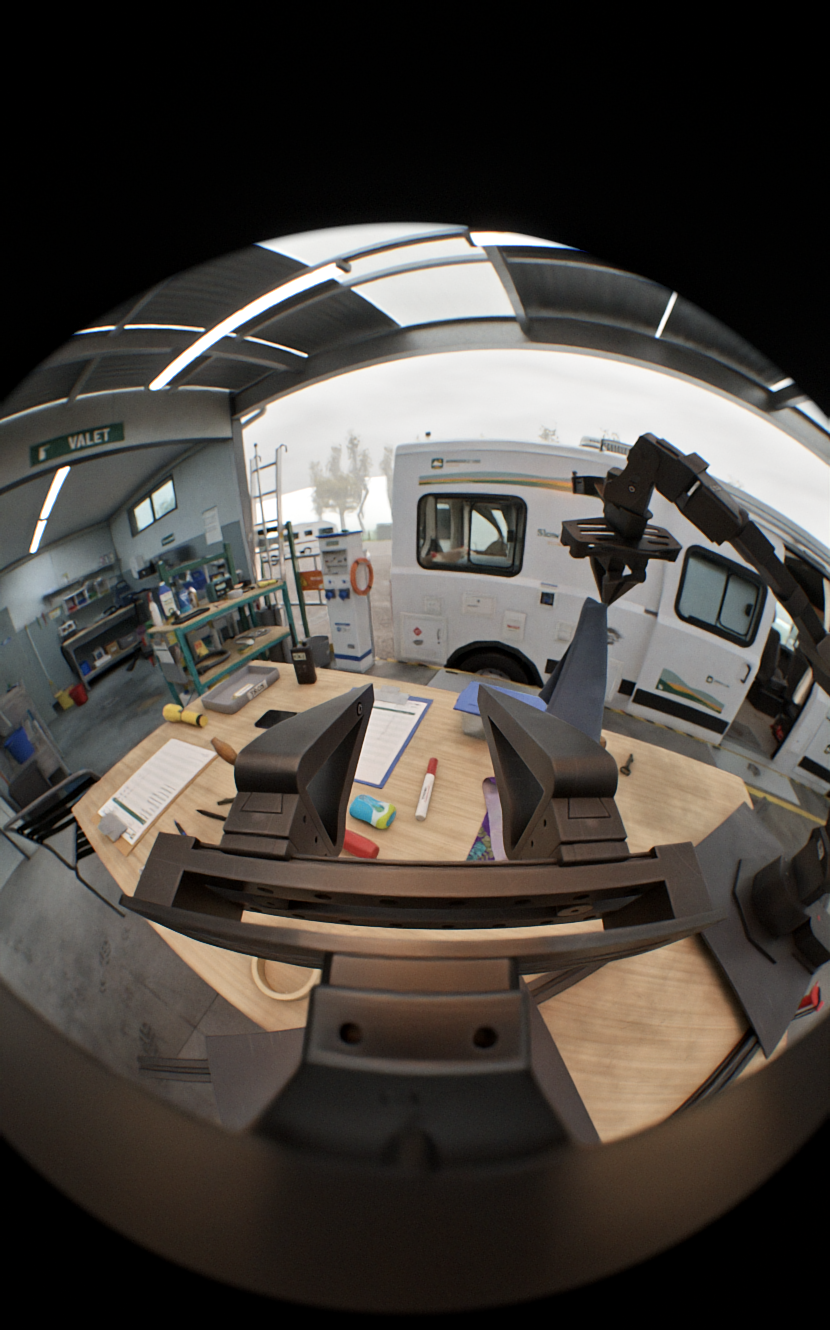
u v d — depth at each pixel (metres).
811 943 0.167
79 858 0.819
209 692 0.819
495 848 0.460
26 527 0.994
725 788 0.516
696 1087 0.149
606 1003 0.280
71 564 2.416
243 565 2.554
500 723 0.111
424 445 1.619
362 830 0.500
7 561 1.249
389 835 0.492
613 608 1.791
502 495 1.662
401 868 0.069
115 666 3.877
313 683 0.868
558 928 0.365
